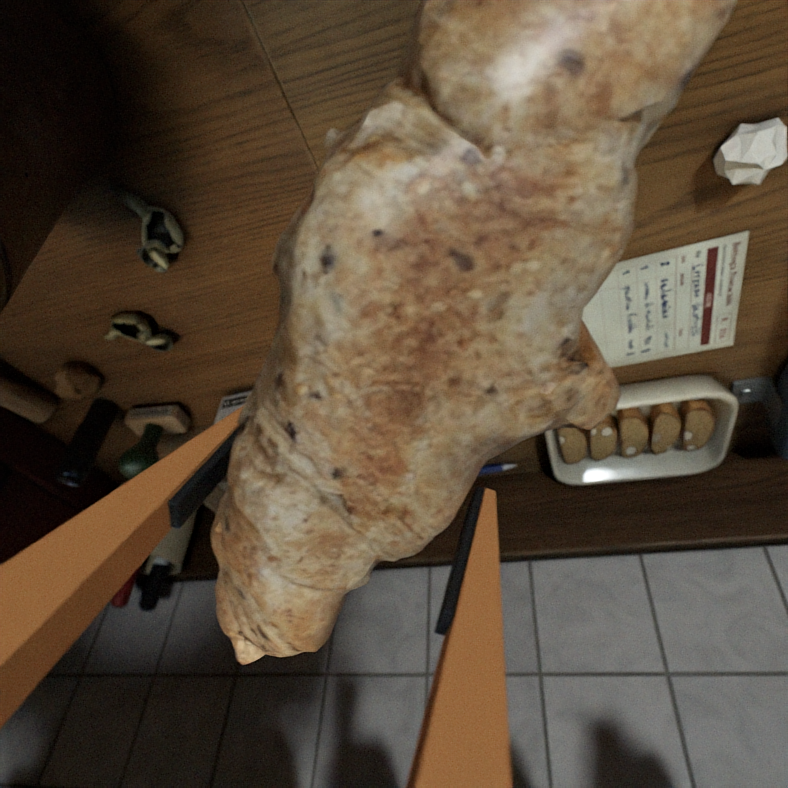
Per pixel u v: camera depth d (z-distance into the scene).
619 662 0.439
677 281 0.358
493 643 0.084
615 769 0.398
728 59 0.256
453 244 0.077
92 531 0.086
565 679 0.444
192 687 0.540
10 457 0.516
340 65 0.268
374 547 0.100
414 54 0.076
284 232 0.094
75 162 0.258
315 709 0.490
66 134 0.246
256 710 0.506
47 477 0.550
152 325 0.422
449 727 0.073
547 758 0.415
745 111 0.273
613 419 0.470
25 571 0.078
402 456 0.091
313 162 0.309
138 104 0.289
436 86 0.072
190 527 0.601
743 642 0.421
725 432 0.445
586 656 0.449
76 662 0.601
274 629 0.106
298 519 0.094
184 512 0.099
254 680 0.525
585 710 0.426
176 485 0.097
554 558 0.513
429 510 0.097
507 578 0.509
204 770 0.488
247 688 0.522
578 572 0.493
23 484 0.528
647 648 0.439
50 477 0.553
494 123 0.072
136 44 0.266
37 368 0.474
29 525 0.527
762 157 0.264
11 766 0.549
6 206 0.207
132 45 0.266
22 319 0.426
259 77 0.274
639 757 0.398
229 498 0.102
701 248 0.337
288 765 0.469
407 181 0.073
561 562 0.503
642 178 0.304
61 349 0.452
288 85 0.276
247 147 0.304
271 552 0.097
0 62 0.213
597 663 0.443
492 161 0.073
